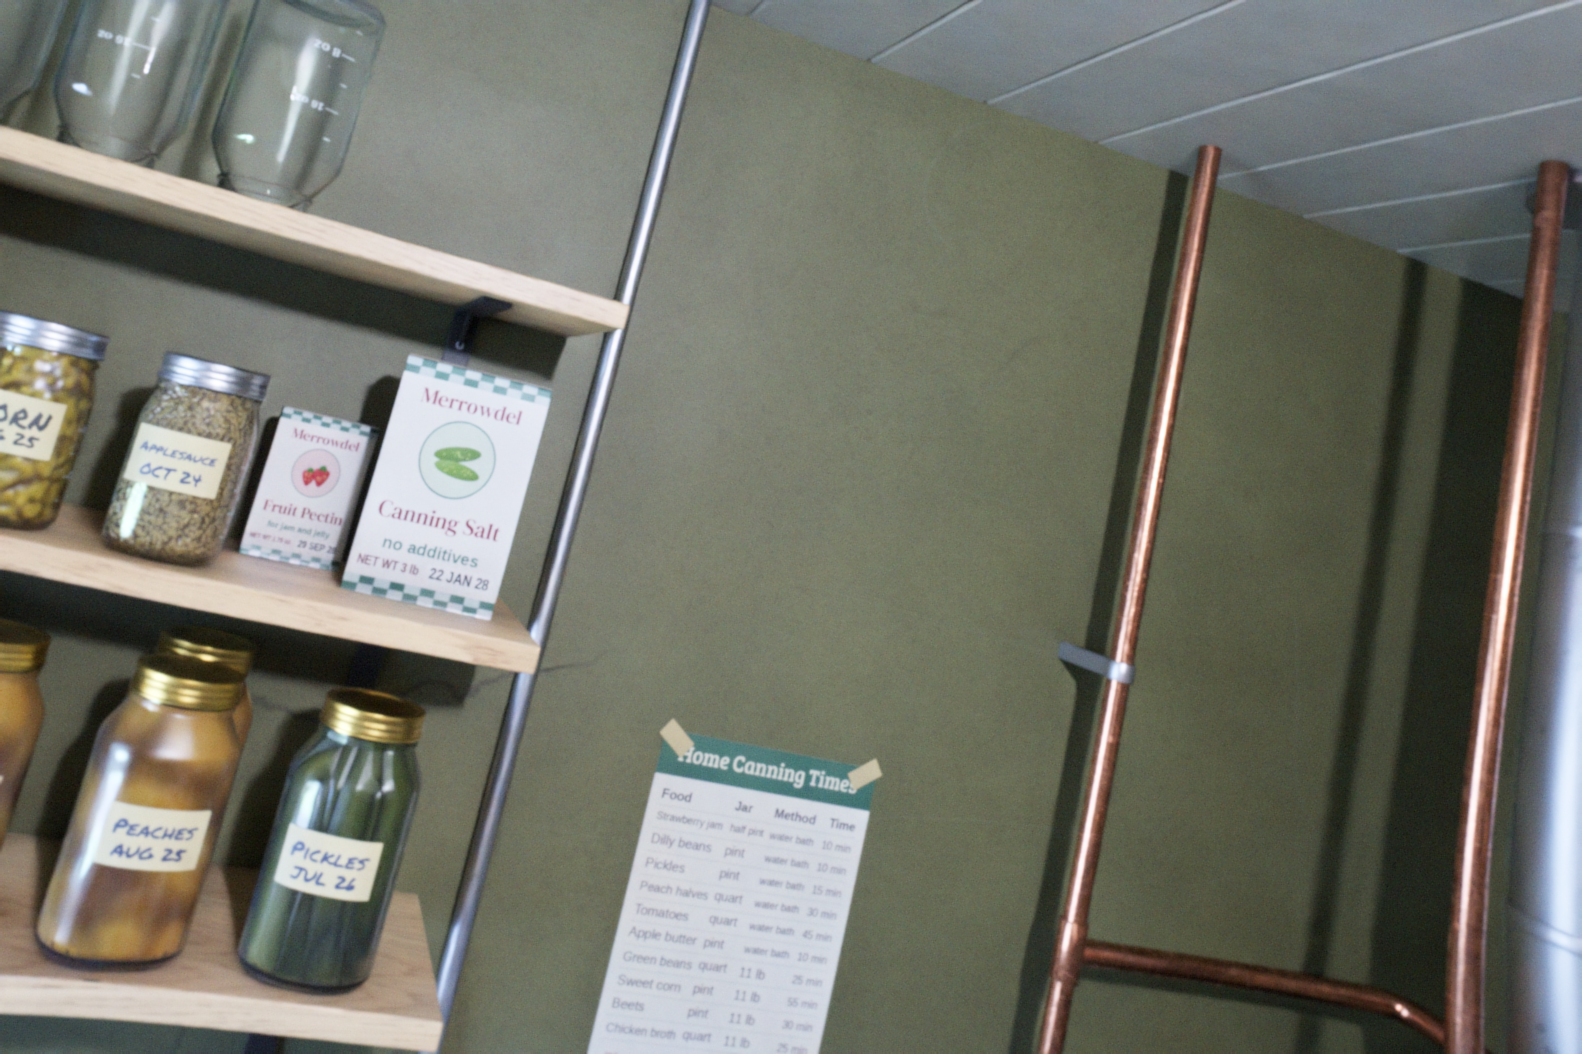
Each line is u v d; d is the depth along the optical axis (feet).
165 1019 2.512
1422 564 4.494
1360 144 3.709
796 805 3.691
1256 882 4.149
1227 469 4.277
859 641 3.807
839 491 3.837
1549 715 3.252
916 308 3.981
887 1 3.516
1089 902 3.596
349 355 3.438
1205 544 4.219
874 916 3.734
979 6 3.399
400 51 3.565
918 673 3.855
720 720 3.651
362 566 2.942
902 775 3.806
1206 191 3.970
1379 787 4.339
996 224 4.101
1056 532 4.052
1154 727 4.089
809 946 3.660
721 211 3.812
